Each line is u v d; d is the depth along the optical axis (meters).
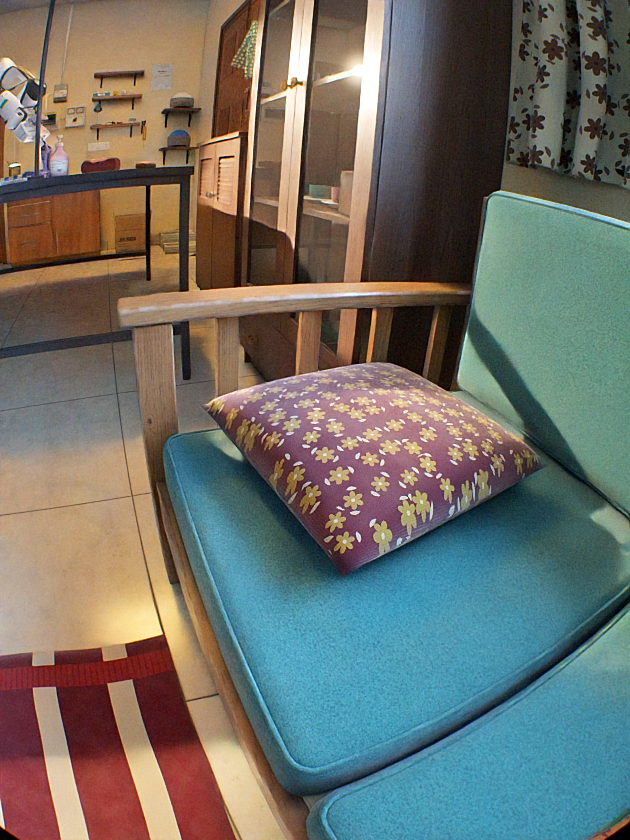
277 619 0.416
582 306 0.589
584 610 0.425
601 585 0.453
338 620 0.417
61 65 3.044
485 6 0.726
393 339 1.069
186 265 1.531
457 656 0.380
